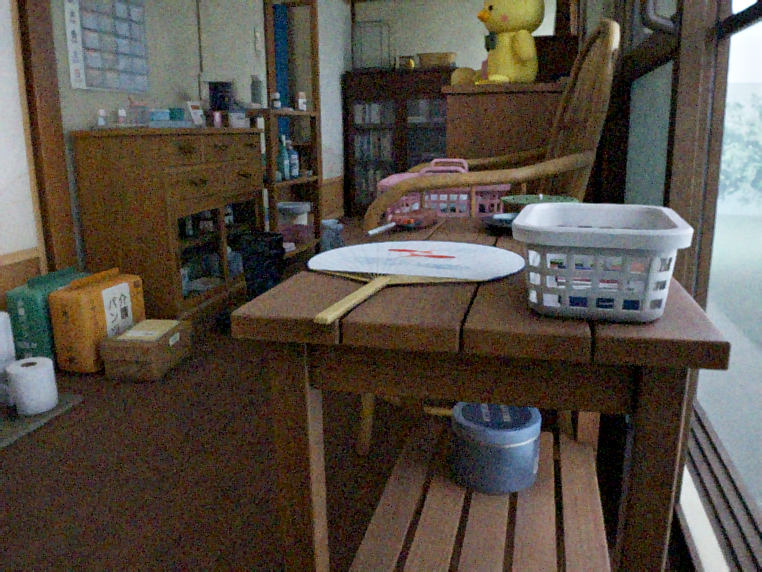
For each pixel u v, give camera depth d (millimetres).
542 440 1102
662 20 868
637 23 1450
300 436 577
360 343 511
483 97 1898
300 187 6094
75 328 1890
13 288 2063
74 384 1856
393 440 1501
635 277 473
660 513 510
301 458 582
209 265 3003
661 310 490
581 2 3264
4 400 1672
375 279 619
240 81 3564
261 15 3783
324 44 4932
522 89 1855
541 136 1883
